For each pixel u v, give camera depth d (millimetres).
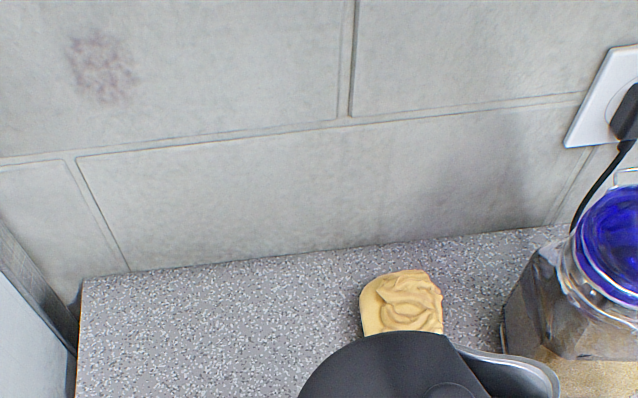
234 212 506
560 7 363
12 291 476
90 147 427
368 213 525
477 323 521
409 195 508
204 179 467
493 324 519
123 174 454
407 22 362
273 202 500
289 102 408
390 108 421
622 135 427
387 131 440
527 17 367
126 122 410
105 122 408
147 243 533
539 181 508
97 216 499
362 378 257
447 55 386
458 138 454
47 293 534
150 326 539
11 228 497
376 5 350
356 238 557
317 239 552
